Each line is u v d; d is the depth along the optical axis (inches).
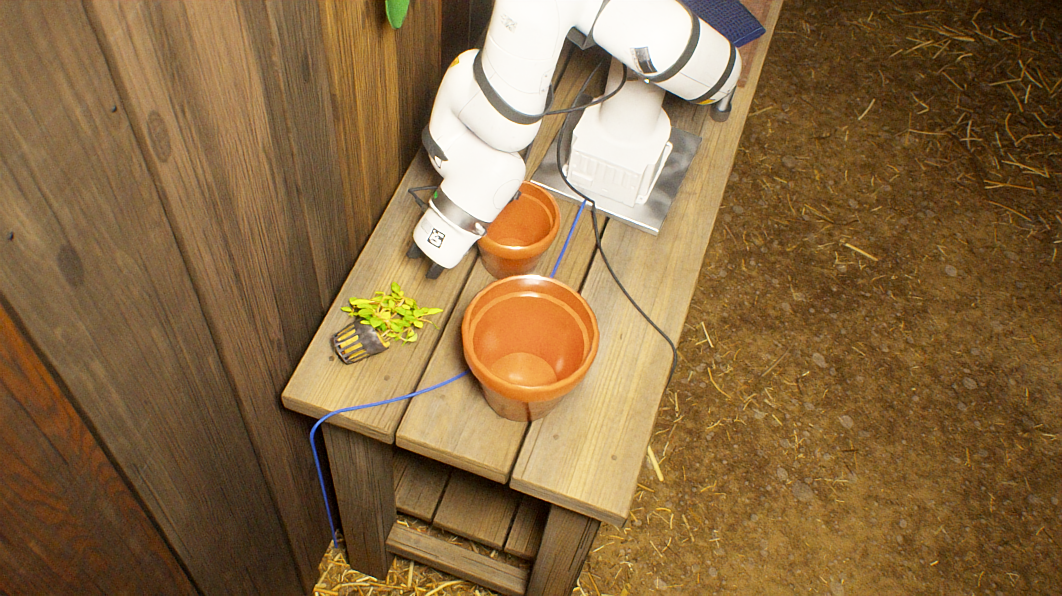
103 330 31.99
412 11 51.55
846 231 94.05
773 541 76.26
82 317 30.58
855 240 93.52
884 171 98.70
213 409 42.83
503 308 46.09
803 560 75.64
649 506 76.95
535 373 48.26
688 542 75.62
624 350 49.81
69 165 27.49
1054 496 80.47
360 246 54.05
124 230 31.20
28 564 32.63
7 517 30.50
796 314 88.25
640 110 50.77
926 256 93.09
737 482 78.71
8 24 23.68
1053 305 91.04
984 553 77.28
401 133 56.52
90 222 29.31
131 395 35.26
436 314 50.10
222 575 51.56
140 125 29.42
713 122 59.23
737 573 74.62
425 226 45.93
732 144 58.35
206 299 37.43
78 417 32.35
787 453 80.51
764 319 87.67
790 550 75.98
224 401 43.72
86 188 28.58
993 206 97.16
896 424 82.86
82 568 36.30
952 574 76.11
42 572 33.67
